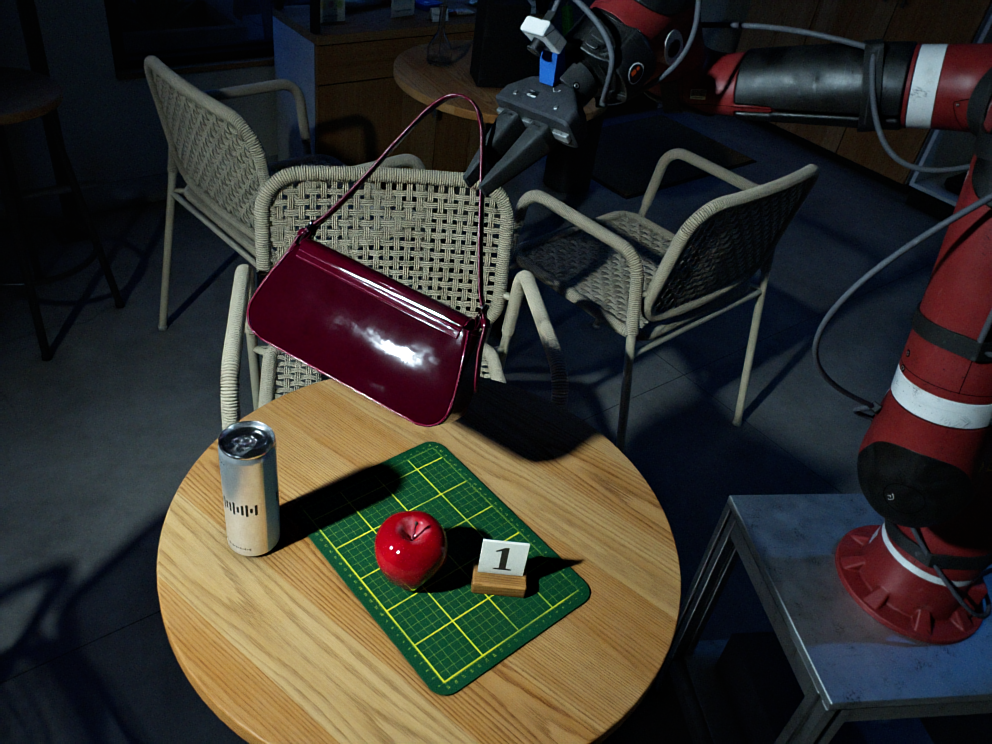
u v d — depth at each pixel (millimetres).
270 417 1082
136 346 2322
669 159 2234
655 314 1839
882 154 3830
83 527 1815
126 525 1833
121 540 1800
